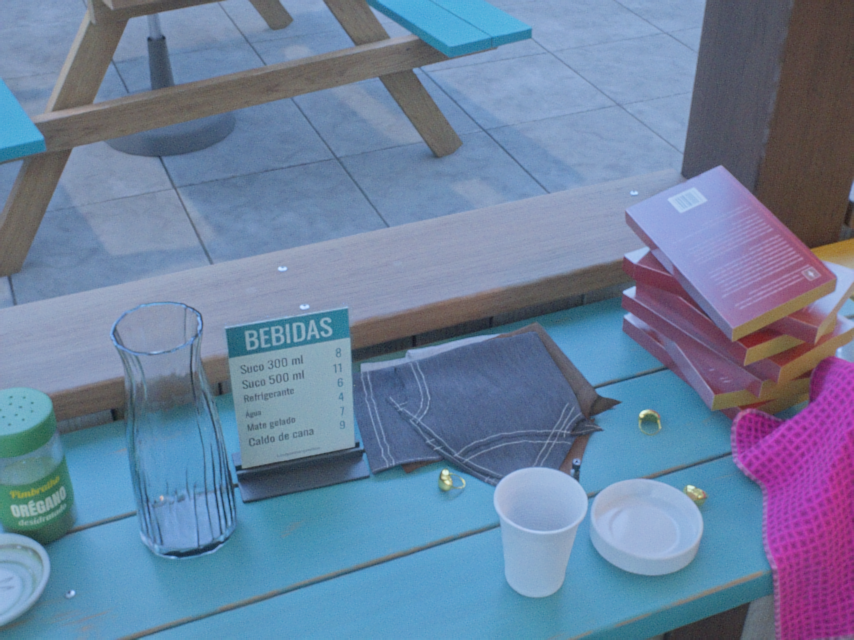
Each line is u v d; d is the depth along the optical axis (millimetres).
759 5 1154
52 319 1103
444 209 3289
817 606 948
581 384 1066
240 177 3443
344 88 3979
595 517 938
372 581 898
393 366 1094
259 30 4424
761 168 1215
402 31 4420
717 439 1037
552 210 1278
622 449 1026
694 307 1048
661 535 925
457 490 982
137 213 3263
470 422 1022
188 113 2986
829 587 939
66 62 2822
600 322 1187
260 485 981
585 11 4605
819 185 1264
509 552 867
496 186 3402
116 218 3240
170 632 857
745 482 991
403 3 3371
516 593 889
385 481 991
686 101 3898
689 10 4617
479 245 1217
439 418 1029
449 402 1041
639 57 4215
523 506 897
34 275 2996
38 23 4480
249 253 3089
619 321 1189
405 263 1187
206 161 3526
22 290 2938
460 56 3350
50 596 885
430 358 1083
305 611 873
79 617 868
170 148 3549
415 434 1023
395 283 1156
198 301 1128
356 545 929
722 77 1238
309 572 906
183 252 3093
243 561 915
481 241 1223
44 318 1104
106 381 1026
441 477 977
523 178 3444
